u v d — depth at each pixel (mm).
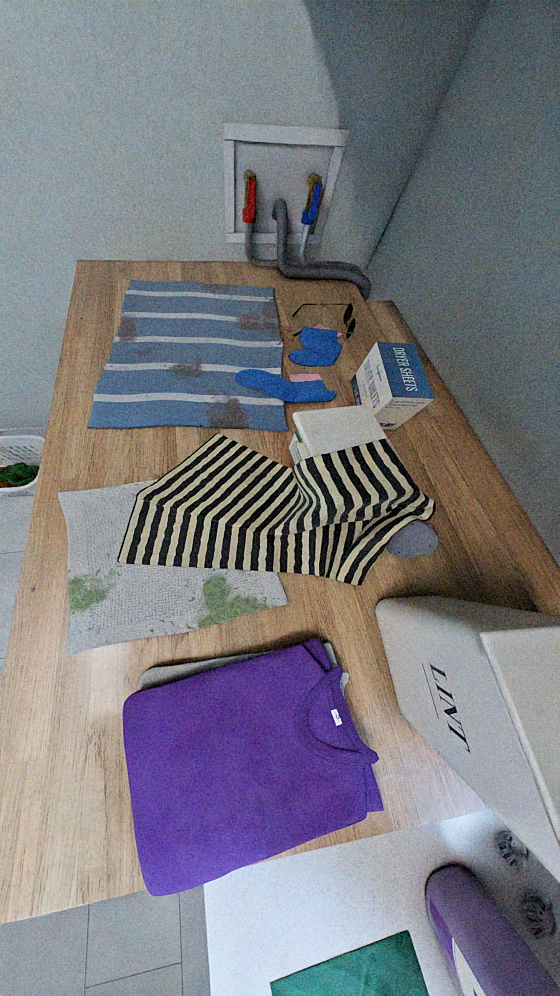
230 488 430
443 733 249
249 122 496
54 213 592
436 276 562
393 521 362
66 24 389
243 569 380
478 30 425
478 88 436
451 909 299
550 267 380
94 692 315
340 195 614
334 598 376
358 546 374
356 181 593
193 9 388
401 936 311
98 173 539
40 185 547
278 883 322
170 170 546
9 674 317
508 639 195
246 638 348
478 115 442
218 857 247
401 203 626
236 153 530
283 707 302
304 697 309
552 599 395
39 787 279
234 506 413
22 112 459
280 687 309
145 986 795
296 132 508
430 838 347
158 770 273
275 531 380
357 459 339
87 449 452
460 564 409
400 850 341
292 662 318
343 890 323
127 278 663
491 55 413
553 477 411
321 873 328
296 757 285
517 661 189
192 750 281
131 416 481
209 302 637
